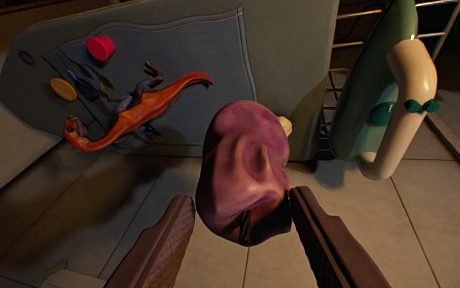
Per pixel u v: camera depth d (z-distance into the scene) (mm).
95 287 377
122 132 316
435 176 419
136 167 617
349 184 442
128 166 628
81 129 292
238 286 338
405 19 235
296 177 481
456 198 379
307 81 344
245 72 353
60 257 438
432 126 516
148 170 597
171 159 615
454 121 522
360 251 71
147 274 71
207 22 308
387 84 265
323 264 73
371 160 338
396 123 239
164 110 355
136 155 663
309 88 352
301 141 443
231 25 304
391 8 254
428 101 209
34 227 514
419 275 306
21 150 690
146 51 365
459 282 292
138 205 505
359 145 346
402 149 254
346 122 343
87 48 387
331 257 70
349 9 908
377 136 325
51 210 547
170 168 586
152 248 83
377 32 273
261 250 373
